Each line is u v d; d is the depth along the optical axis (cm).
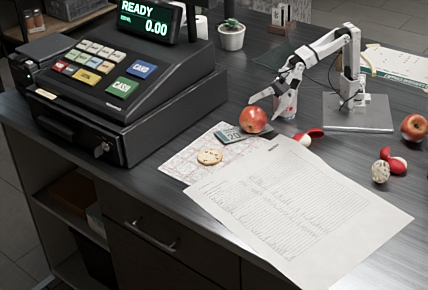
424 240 109.0
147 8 148.7
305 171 128.9
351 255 107.2
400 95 155.7
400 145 136.0
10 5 399.8
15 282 225.4
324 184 125.6
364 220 115.0
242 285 122.2
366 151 134.9
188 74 143.3
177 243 132.4
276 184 125.3
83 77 143.9
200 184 127.9
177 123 144.1
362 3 453.1
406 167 126.0
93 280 208.9
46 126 145.5
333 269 104.6
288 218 116.7
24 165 187.3
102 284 207.0
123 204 141.2
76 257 219.5
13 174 287.6
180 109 143.1
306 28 197.9
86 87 141.8
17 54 165.1
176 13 143.0
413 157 131.7
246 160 134.3
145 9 149.2
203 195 124.7
